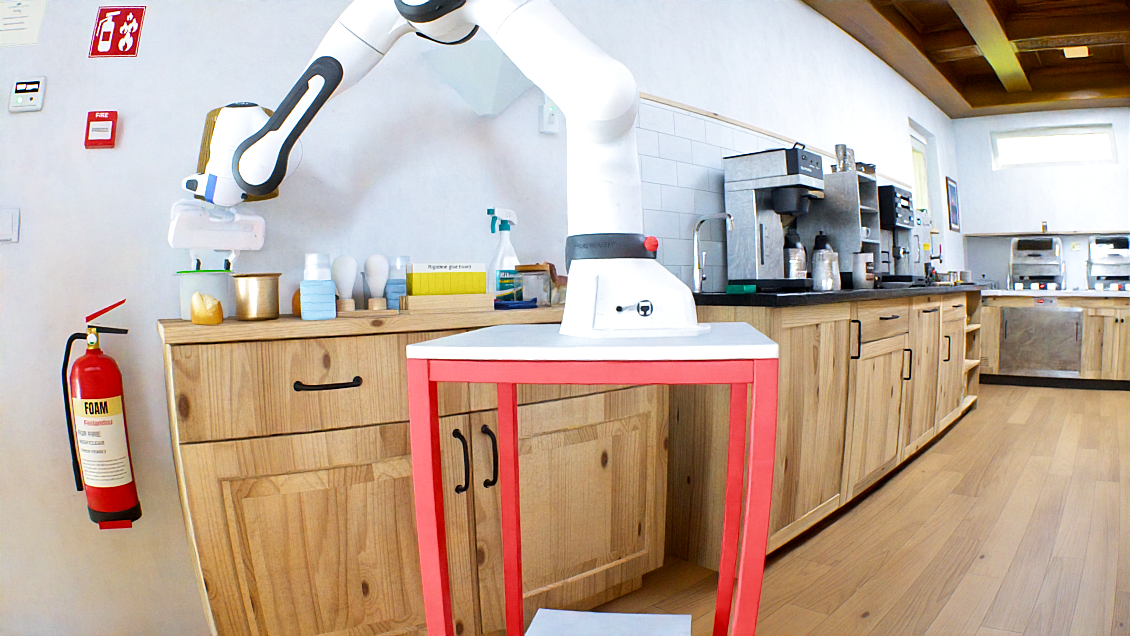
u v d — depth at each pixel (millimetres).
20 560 1045
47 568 1096
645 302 881
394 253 1742
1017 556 1482
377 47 980
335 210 1635
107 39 1203
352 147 1658
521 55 917
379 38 969
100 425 1111
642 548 1752
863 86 3637
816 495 2004
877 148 3720
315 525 1182
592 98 822
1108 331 3389
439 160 1820
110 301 1266
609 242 890
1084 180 3916
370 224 1697
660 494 1778
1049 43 3013
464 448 1346
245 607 1082
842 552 1898
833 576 1729
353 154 1660
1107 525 1400
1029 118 4375
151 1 1268
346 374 1231
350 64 963
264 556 1111
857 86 3570
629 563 1712
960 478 2387
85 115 1193
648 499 1752
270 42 1494
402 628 1298
